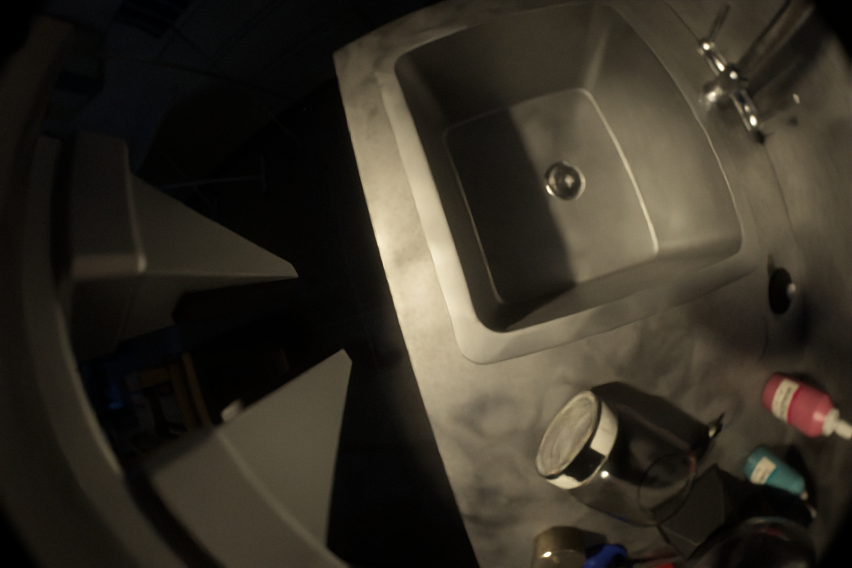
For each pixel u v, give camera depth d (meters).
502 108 0.510
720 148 0.197
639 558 0.225
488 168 0.528
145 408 0.656
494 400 0.302
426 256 0.322
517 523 0.292
